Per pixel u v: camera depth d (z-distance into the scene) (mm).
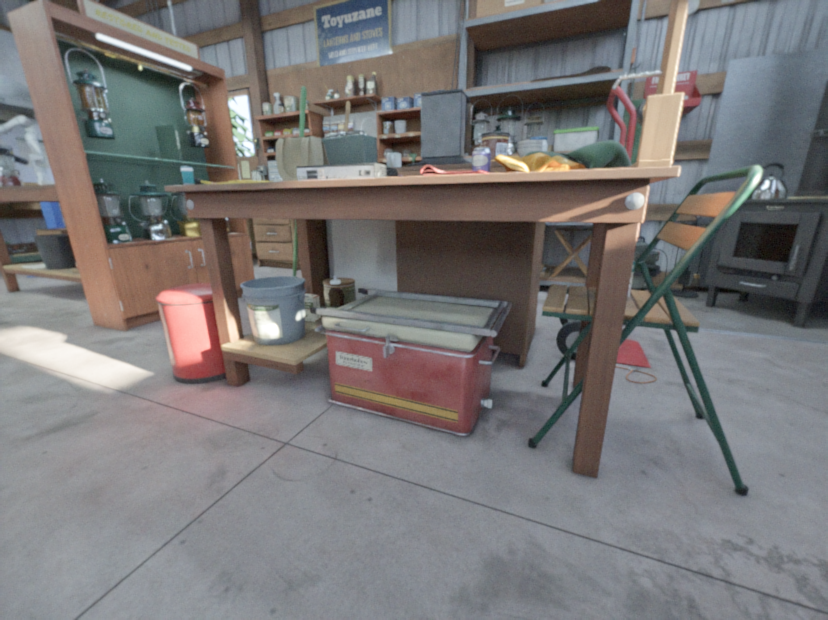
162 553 778
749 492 933
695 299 2757
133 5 4696
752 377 1546
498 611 663
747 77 2540
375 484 966
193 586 710
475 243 1588
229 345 1406
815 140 2171
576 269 3438
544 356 1771
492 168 1479
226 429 1208
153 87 2438
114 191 2098
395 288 1956
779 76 2478
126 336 2076
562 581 715
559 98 3065
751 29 2599
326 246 2064
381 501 911
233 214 1194
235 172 2751
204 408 1334
